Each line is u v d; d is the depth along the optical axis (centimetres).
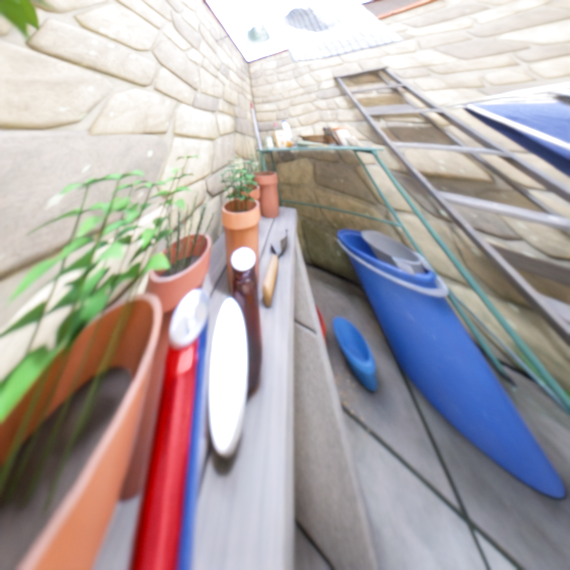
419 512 56.7
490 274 90.1
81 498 15.5
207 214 63.3
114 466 16.9
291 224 68.0
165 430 18.9
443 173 104.1
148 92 52.9
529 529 59.0
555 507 62.4
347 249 86.9
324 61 174.6
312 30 88.5
